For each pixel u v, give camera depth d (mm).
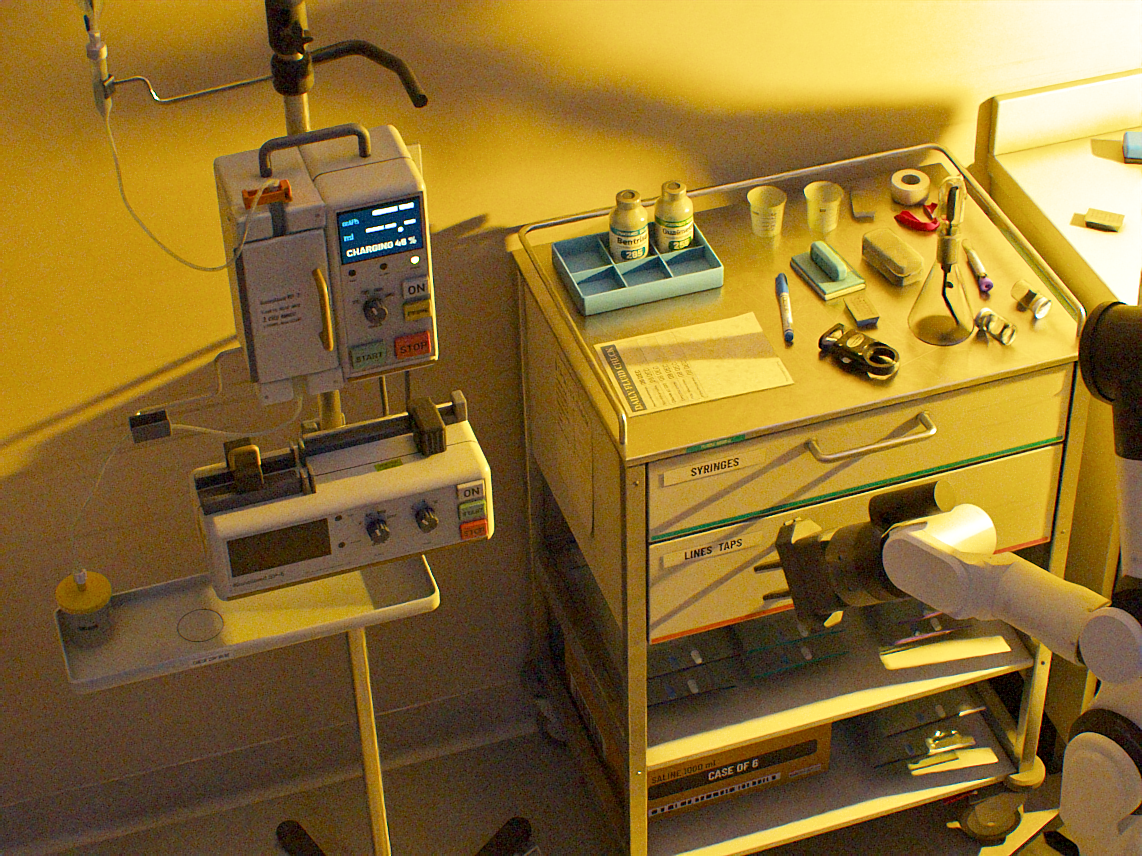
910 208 3111
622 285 2966
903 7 3063
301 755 3539
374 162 2269
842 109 3133
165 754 3451
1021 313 2922
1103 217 3100
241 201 2223
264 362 2302
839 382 2822
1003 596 2318
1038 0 3127
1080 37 3189
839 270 2949
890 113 3164
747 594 2926
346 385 3146
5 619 3199
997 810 3384
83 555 3176
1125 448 2156
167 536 3203
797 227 3082
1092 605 2265
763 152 3135
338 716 3518
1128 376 2134
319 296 2240
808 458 2817
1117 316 2154
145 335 2993
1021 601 2305
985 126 3230
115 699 3353
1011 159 3237
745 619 2953
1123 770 2668
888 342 2882
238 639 2552
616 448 2742
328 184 2241
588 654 3188
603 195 3093
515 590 3477
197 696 3401
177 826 3506
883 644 3228
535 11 2889
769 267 3013
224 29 2765
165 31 2741
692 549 2846
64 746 3377
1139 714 2667
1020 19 3137
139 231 2896
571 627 3230
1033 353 2857
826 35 3052
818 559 2499
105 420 3052
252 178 2254
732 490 2808
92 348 2978
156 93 2787
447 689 3557
